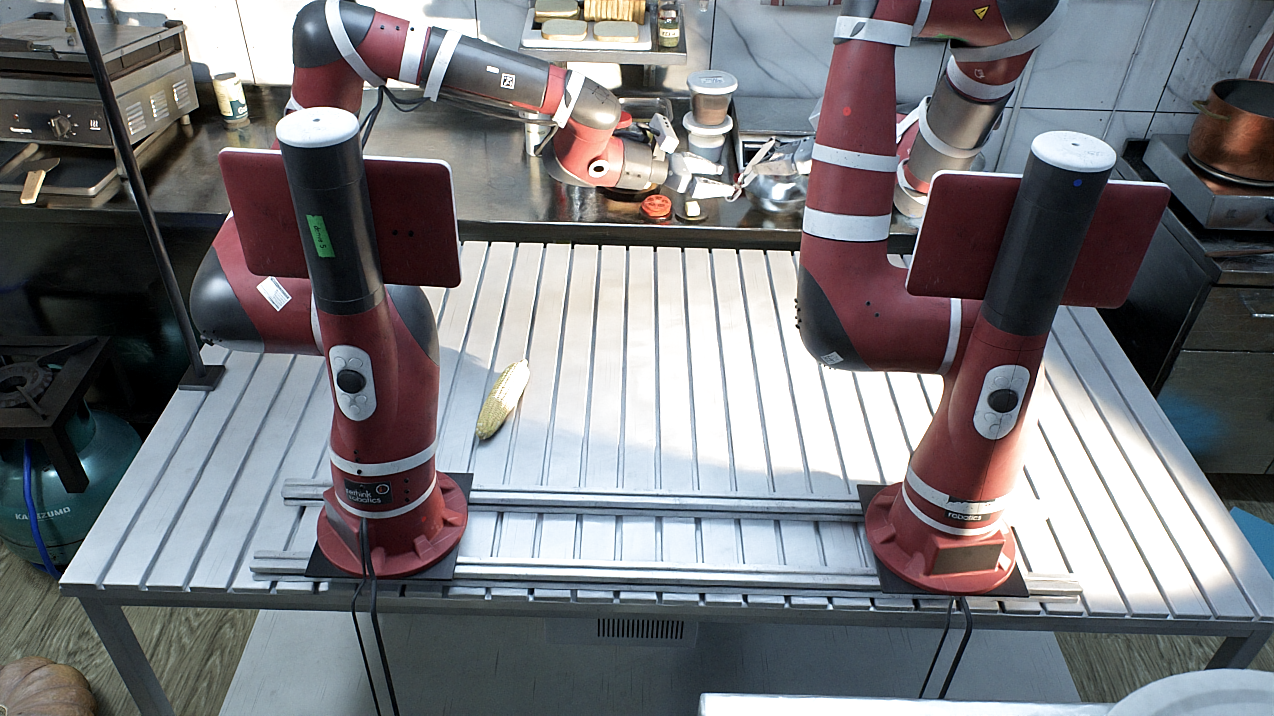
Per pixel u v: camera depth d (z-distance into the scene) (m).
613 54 2.137
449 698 1.830
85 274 2.224
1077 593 1.279
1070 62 2.403
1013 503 1.399
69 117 2.077
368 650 1.909
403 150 2.302
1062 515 1.423
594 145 1.487
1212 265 2.121
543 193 2.150
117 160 2.125
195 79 2.454
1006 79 1.147
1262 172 2.167
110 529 1.349
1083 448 1.560
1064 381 1.680
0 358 2.387
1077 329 1.808
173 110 2.288
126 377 2.300
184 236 2.156
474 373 1.651
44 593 2.269
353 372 1.099
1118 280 1.071
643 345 1.728
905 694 1.865
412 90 2.453
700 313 1.814
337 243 0.999
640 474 1.466
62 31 2.187
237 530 1.354
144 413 2.497
